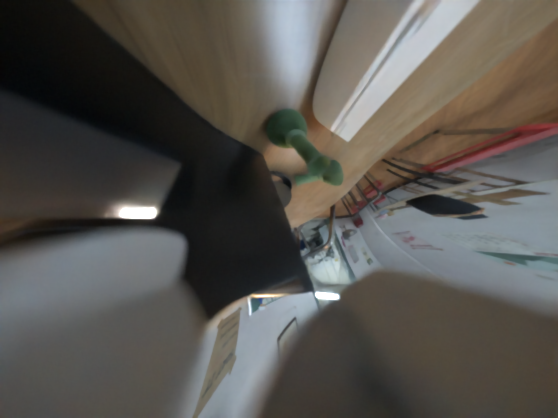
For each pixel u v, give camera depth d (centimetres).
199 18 9.8
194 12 9.8
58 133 5.7
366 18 10.3
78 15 9.3
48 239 19.2
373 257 335.6
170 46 10.2
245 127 14.9
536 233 237.1
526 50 109.2
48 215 8.5
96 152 6.1
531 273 241.0
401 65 11.3
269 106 13.3
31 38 6.7
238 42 10.4
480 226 251.1
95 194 7.6
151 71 10.8
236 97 11.9
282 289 9.6
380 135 23.6
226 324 108.9
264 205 11.6
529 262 240.2
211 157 9.4
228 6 9.8
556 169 234.9
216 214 7.0
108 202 8.2
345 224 365.0
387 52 10.4
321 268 558.0
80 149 6.0
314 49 11.7
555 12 20.0
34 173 6.7
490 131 130.9
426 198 134.1
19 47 6.2
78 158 6.2
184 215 5.1
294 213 47.9
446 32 11.1
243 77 11.2
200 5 9.7
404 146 148.9
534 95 153.9
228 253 6.0
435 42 11.2
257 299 129.1
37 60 6.2
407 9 9.4
